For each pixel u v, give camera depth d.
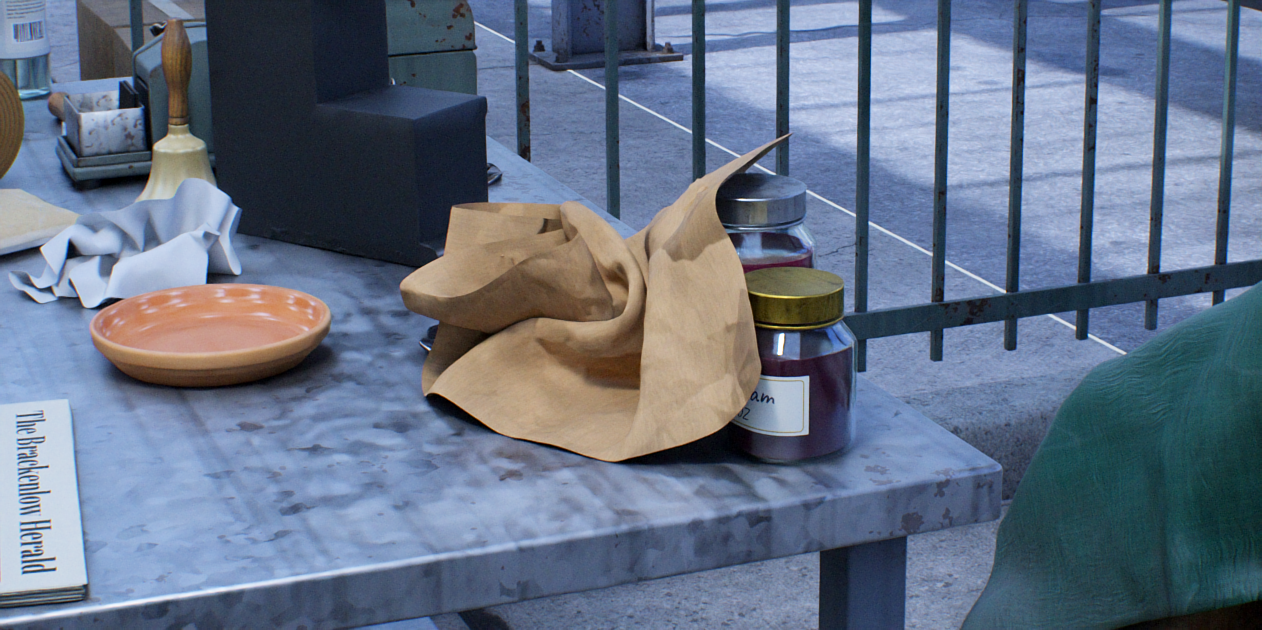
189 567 1.181
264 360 1.454
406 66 2.068
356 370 1.495
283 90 1.762
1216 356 2.605
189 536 1.221
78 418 1.403
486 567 1.210
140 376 1.465
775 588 3.076
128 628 1.140
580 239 1.402
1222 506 2.594
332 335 1.568
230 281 1.697
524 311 1.427
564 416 1.404
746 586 3.083
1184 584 2.603
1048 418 3.373
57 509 1.233
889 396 1.441
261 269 1.728
